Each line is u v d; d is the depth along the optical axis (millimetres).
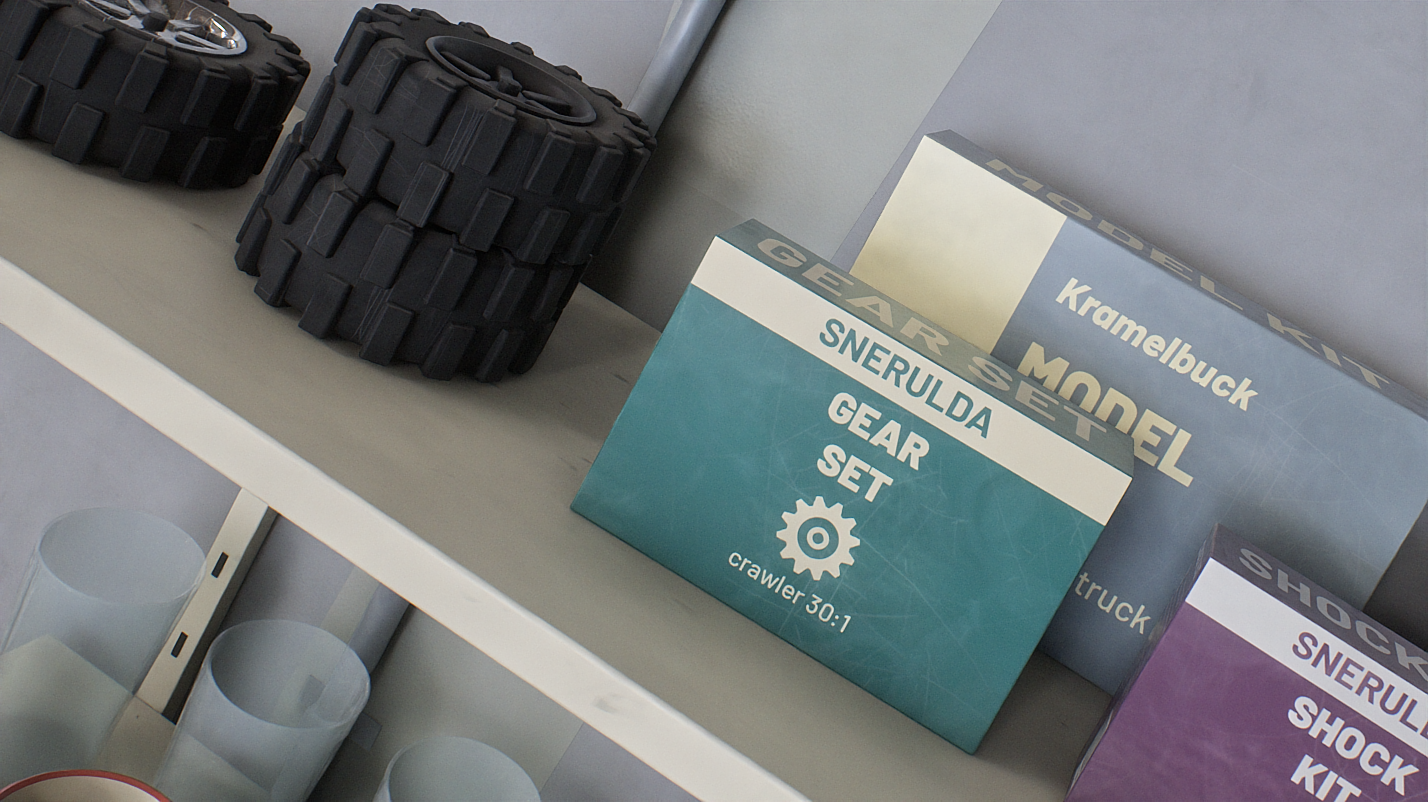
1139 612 542
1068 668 548
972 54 652
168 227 512
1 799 519
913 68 657
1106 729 448
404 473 440
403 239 484
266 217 504
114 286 456
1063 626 547
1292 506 530
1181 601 444
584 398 555
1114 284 543
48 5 512
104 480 742
